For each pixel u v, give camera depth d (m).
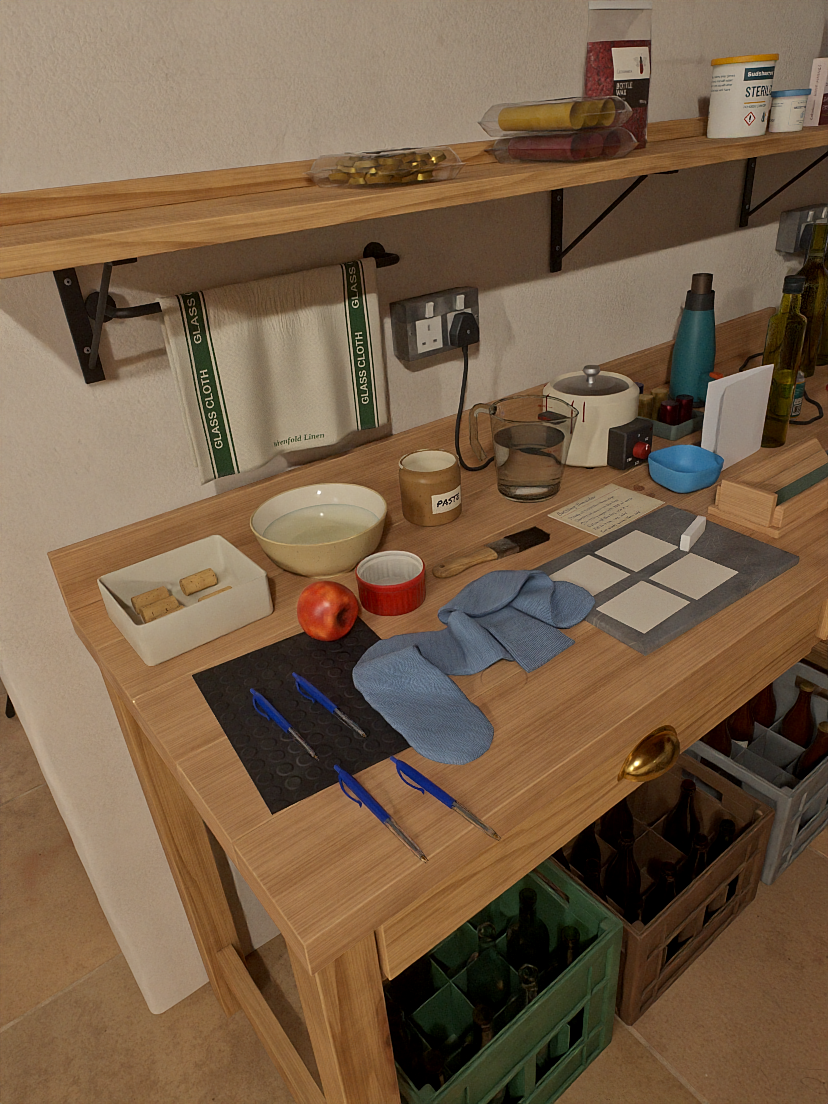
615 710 0.790
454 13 1.084
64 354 0.935
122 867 1.274
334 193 0.875
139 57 0.871
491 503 1.218
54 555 0.984
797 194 1.764
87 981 1.523
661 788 1.661
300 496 1.137
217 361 0.970
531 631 0.891
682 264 1.603
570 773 0.749
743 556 1.008
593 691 0.817
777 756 1.820
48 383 0.936
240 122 0.962
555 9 1.189
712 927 1.455
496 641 0.860
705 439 1.250
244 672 0.880
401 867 0.643
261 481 1.142
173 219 0.745
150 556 1.065
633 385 1.273
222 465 1.026
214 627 0.935
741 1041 1.347
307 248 1.079
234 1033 1.417
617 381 1.292
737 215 1.659
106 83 0.860
